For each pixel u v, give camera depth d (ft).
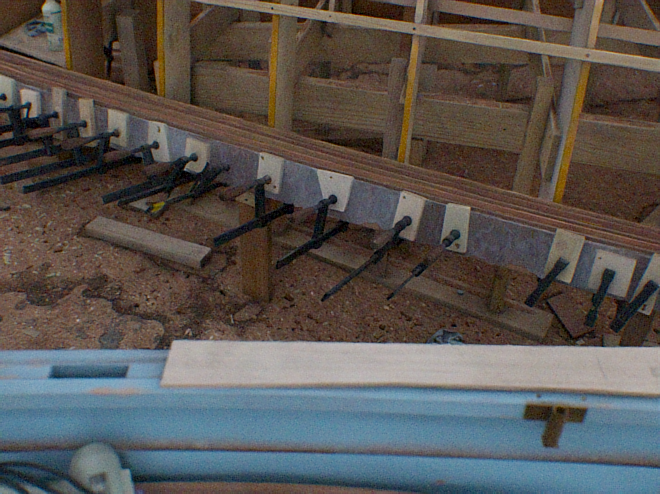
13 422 3.110
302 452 3.175
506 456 3.172
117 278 8.384
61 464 3.156
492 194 6.117
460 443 3.159
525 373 2.974
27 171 7.408
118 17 9.235
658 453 3.118
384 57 10.052
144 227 9.199
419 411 2.960
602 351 3.087
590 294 8.341
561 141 5.998
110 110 7.758
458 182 6.272
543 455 3.160
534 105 6.442
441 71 14.095
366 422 3.138
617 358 3.053
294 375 2.951
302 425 3.150
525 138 6.692
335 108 8.251
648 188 10.439
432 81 10.171
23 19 9.569
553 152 6.090
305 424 3.148
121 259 8.650
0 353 3.068
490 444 3.155
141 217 9.393
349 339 7.618
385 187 6.445
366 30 9.838
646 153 7.304
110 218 9.327
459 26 9.803
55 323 7.732
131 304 8.029
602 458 3.146
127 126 7.742
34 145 10.365
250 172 7.100
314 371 2.971
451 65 14.378
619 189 10.398
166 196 9.719
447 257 8.855
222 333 7.638
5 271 8.414
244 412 3.130
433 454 3.182
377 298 8.165
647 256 5.557
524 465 3.153
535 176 10.680
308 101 8.322
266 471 3.196
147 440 3.167
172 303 8.065
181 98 8.245
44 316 7.819
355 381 2.927
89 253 8.746
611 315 8.036
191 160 7.284
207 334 7.646
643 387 2.916
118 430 3.146
